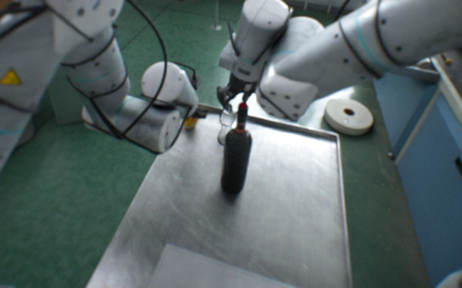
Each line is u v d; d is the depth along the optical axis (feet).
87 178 6.037
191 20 12.221
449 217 4.221
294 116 1.827
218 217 2.700
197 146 3.347
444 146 4.651
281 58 1.874
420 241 4.787
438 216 4.466
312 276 2.364
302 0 13.879
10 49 1.112
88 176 6.076
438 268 4.241
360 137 7.505
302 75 1.645
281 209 2.805
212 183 2.979
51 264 4.756
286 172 3.147
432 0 1.144
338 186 3.053
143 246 2.457
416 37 1.217
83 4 1.212
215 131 3.551
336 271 2.405
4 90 1.127
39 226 5.216
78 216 5.404
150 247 2.455
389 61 1.342
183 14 12.633
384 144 7.369
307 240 2.589
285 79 1.729
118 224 5.337
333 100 8.247
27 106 1.225
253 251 2.485
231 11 13.236
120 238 2.495
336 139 3.538
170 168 3.087
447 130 4.655
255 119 3.739
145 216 2.661
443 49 1.225
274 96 1.771
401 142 6.175
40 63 1.193
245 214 2.741
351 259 5.131
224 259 2.420
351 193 6.182
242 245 2.518
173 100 2.204
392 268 5.059
